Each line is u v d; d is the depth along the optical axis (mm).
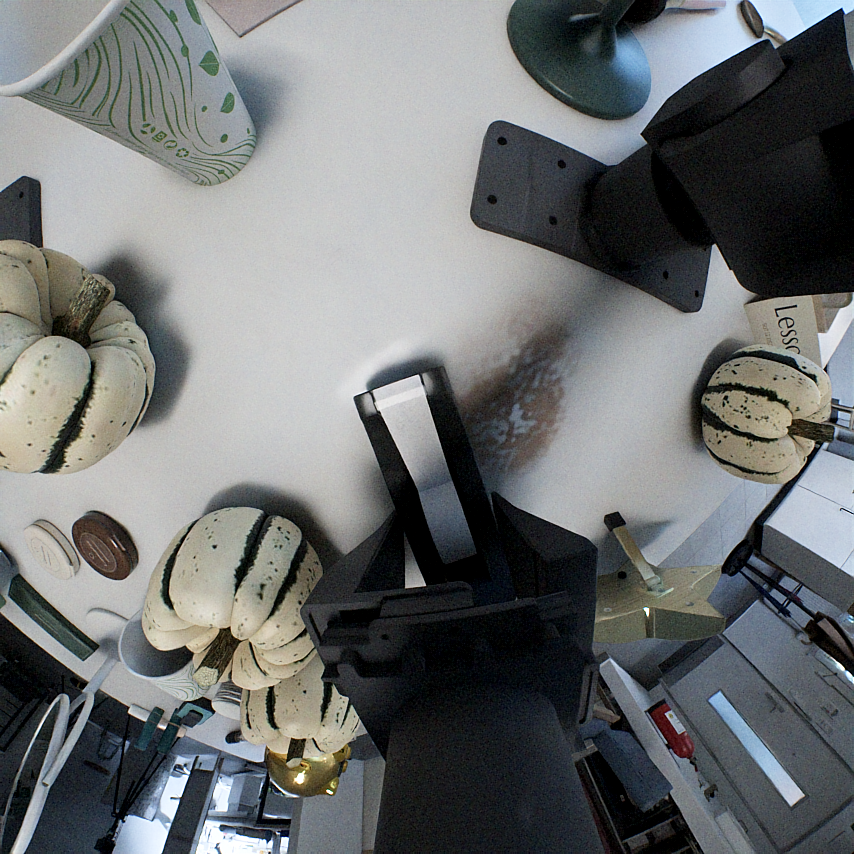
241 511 149
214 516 138
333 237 136
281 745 168
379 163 124
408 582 223
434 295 155
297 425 168
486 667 66
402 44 96
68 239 96
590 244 143
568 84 108
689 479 238
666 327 181
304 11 77
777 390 131
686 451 225
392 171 127
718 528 1521
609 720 1274
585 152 132
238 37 76
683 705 2036
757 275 67
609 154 133
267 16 72
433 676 66
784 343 174
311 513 189
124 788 1189
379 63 100
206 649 123
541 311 166
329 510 190
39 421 61
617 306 171
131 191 99
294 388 160
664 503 242
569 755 51
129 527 171
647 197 93
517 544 116
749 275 71
